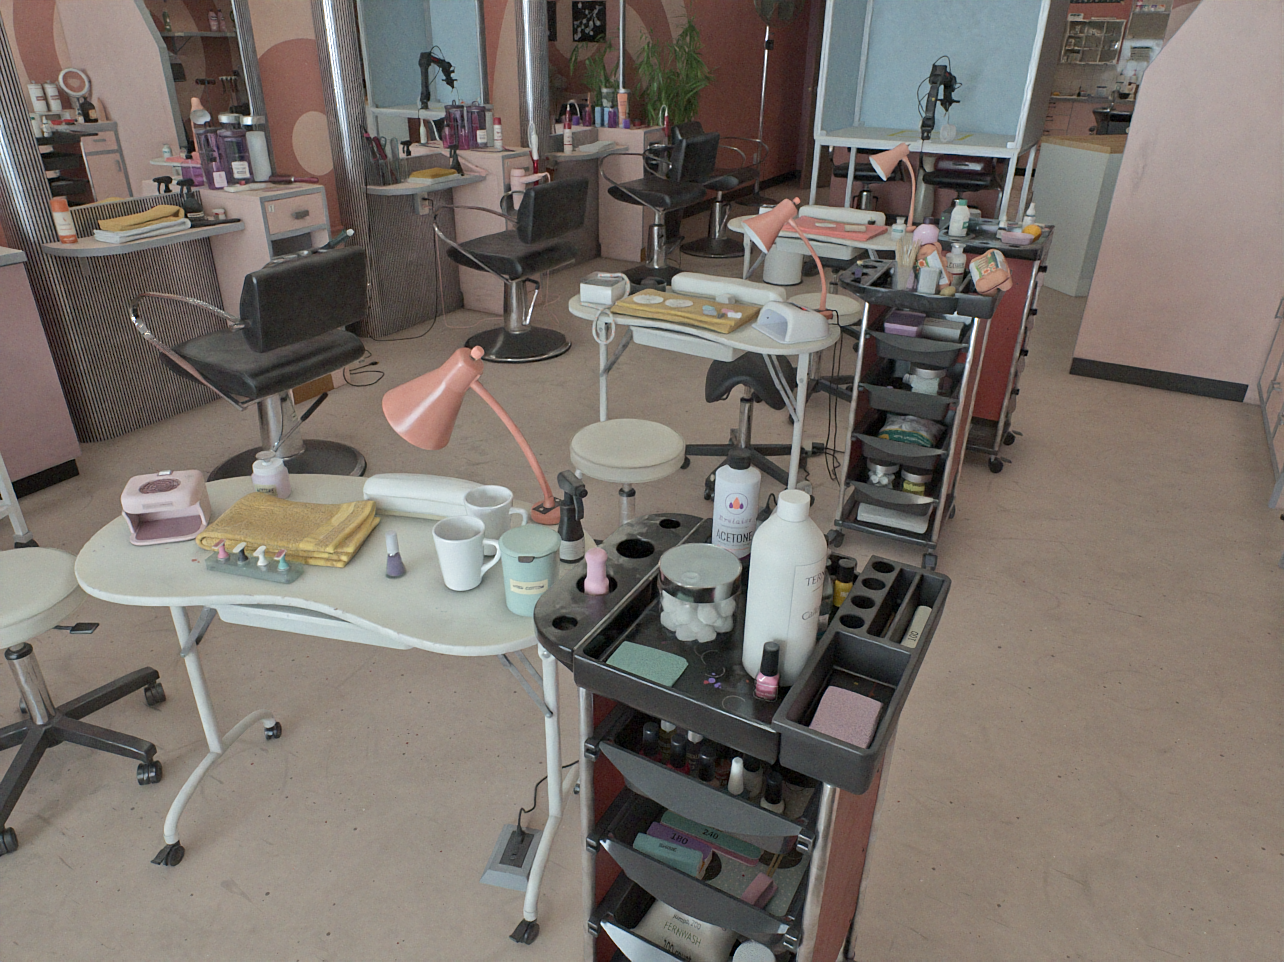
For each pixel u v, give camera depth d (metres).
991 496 3.262
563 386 4.236
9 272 2.926
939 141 5.860
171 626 2.512
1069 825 1.906
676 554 1.112
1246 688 2.312
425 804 1.942
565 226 4.374
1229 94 3.705
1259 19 3.565
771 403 3.066
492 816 1.914
